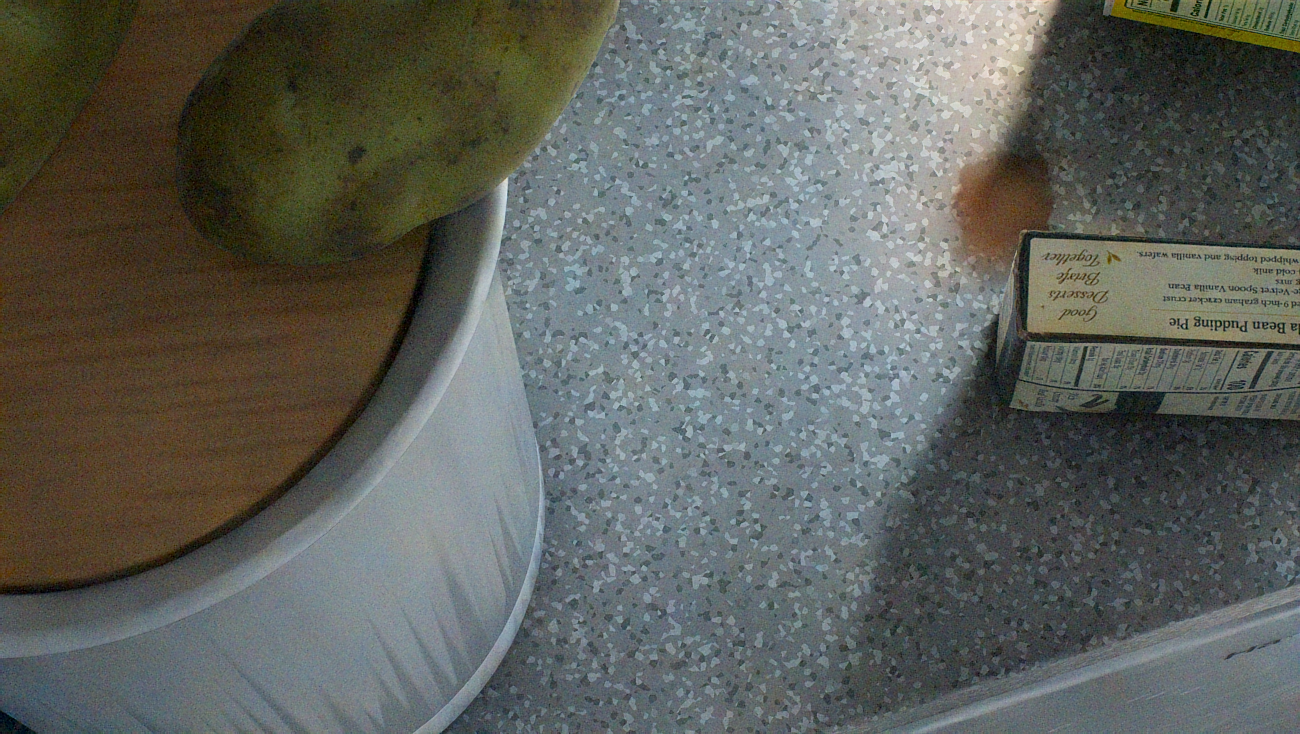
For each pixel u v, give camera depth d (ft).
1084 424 3.001
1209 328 2.726
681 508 2.989
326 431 1.914
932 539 2.972
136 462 1.909
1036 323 2.740
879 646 2.942
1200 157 3.079
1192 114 3.092
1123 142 3.086
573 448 3.011
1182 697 3.664
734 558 2.973
